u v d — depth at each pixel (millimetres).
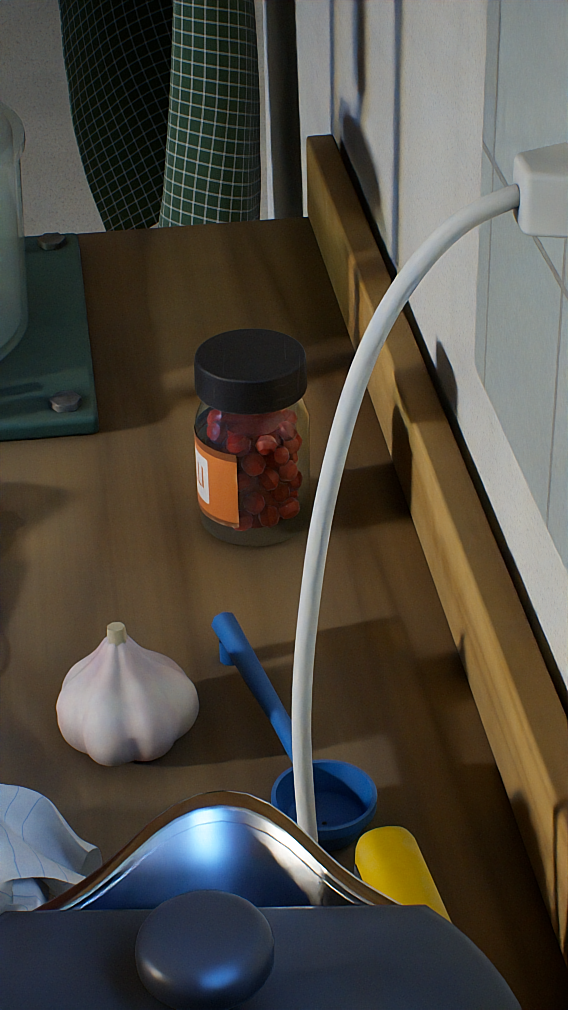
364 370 525
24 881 619
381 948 361
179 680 740
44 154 1498
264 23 1457
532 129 656
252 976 333
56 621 823
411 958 360
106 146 1404
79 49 1342
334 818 715
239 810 407
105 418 962
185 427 954
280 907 376
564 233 500
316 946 362
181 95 1279
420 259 507
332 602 832
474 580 758
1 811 634
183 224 1312
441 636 811
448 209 838
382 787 733
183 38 1264
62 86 1471
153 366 1005
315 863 394
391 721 765
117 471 921
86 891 388
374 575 848
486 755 748
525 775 691
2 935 369
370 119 1019
